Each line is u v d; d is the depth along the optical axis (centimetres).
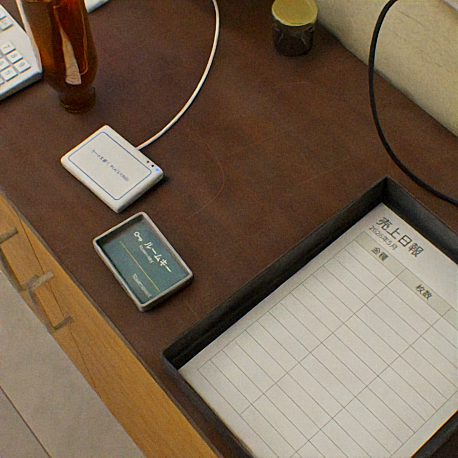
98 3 105.9
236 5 106.3
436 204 89.3
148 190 90.9
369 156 92.9
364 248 85.9
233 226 88.2
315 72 99.9
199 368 79.1
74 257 86.5
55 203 90.2
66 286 94.9
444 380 78.0
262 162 92.7
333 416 76.3
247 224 88.3
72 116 96.8
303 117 96.1
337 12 101.0
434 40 89.5
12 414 153.8
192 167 92.5
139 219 88.1
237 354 79.8
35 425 152.6
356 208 86.9
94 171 90.4
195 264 85.8
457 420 76.1
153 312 82.9
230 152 93.6
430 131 94.7
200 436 79.1
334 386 77.9
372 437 75.2
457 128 95.1
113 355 96.7
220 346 80.3
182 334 77.2
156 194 90.6
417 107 96.7
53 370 158.4
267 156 93.2
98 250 85.1
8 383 157.1
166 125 95.8
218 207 89.6
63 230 88.3
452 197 89.7
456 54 87.9
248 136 94.8
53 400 155.1
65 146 94.4
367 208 88.8
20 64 98.7
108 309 83.1
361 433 75.4
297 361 79.3
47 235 88.0
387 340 80.3
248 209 89.4
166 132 95.3
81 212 89.5
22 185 91.6
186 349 80.2
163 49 102.4
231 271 85.3
